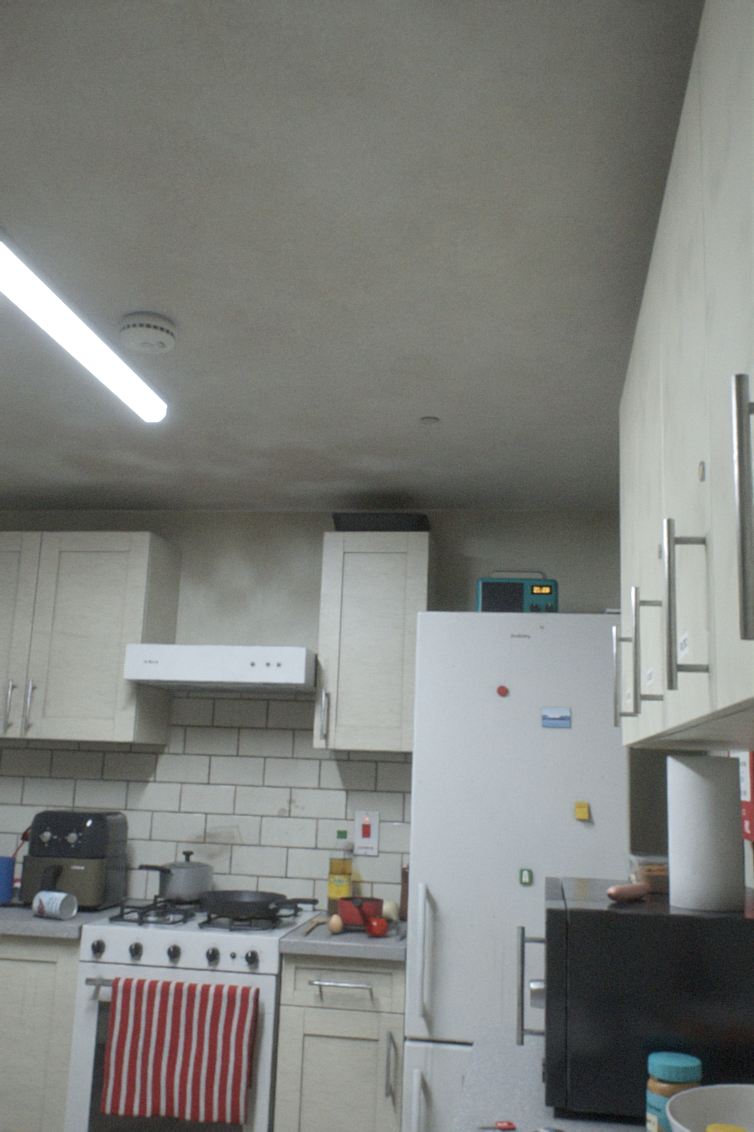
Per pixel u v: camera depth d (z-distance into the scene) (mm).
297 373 2486
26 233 1870
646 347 1611
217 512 3846
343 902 3086
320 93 1451
